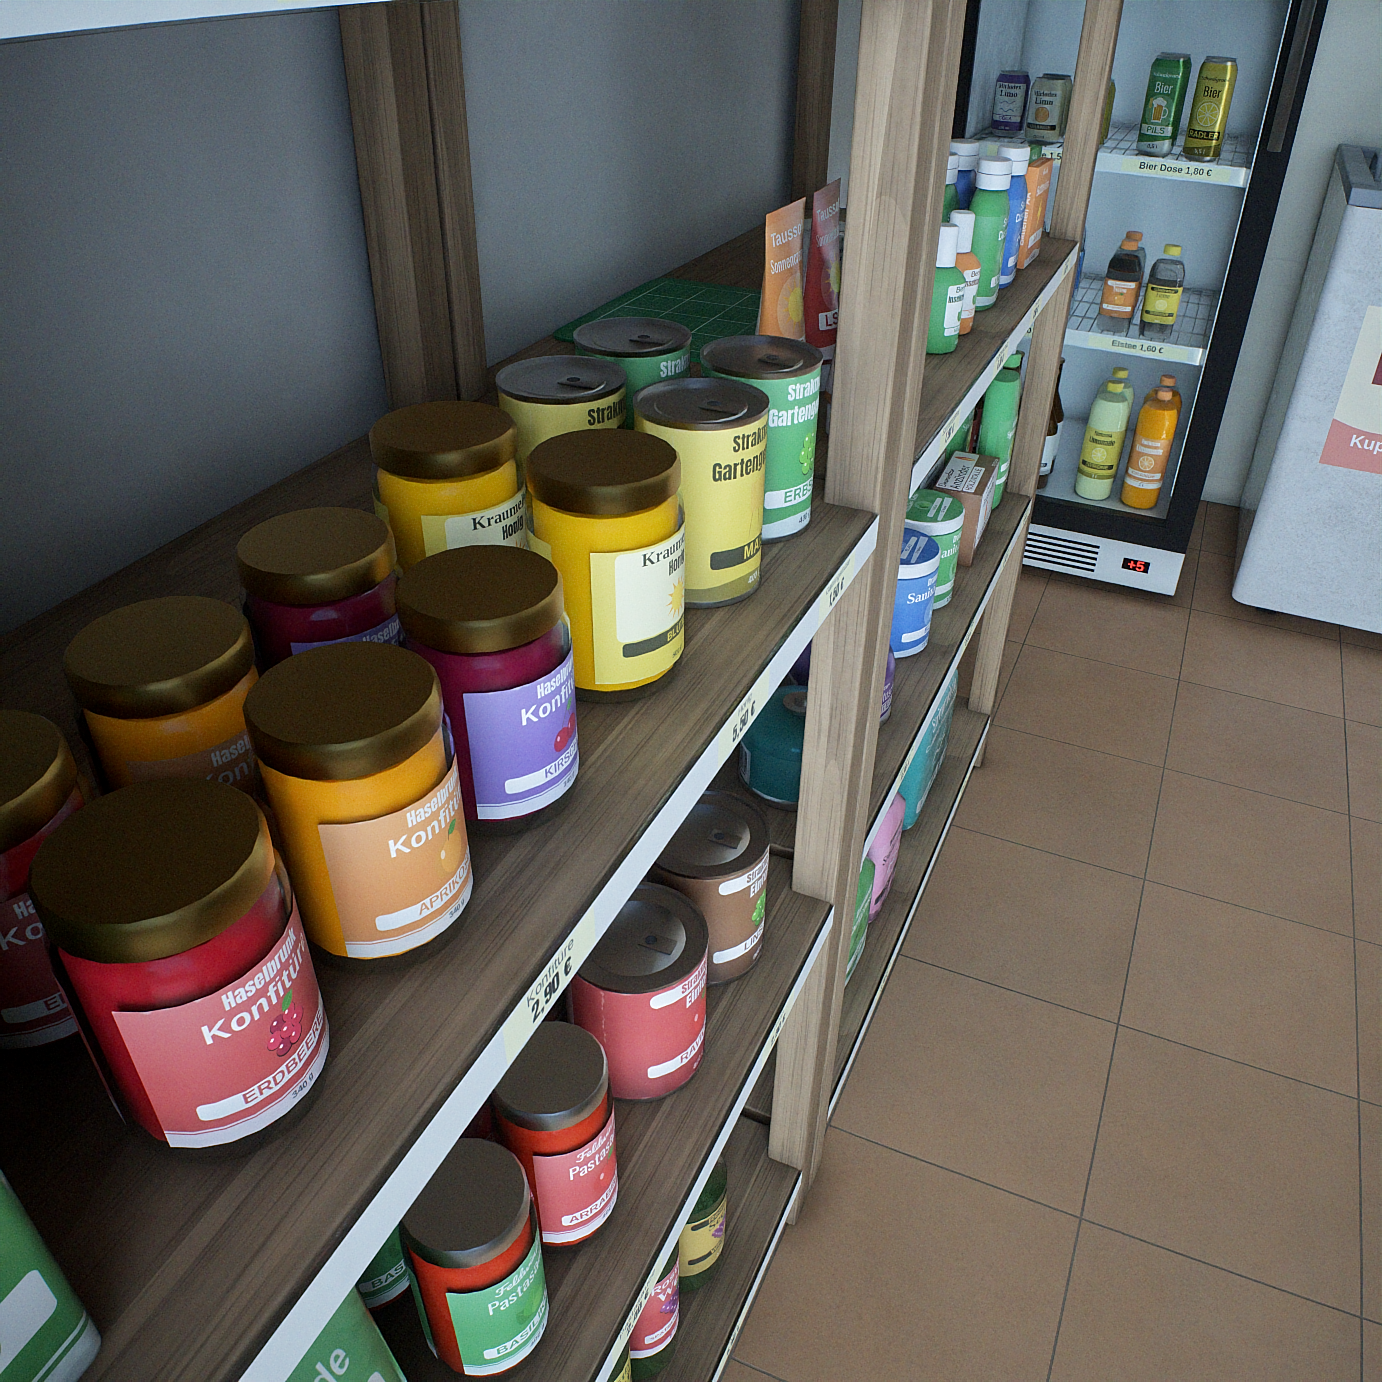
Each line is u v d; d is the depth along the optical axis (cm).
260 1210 34.1
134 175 63.6
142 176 64.1
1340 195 203.0
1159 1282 118.5
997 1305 116.5
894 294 67.6
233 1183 34.9
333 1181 35.0
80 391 64.1
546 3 95.7
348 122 78.1
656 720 55.7
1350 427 205.5
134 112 62.5
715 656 60.6
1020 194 118.0
